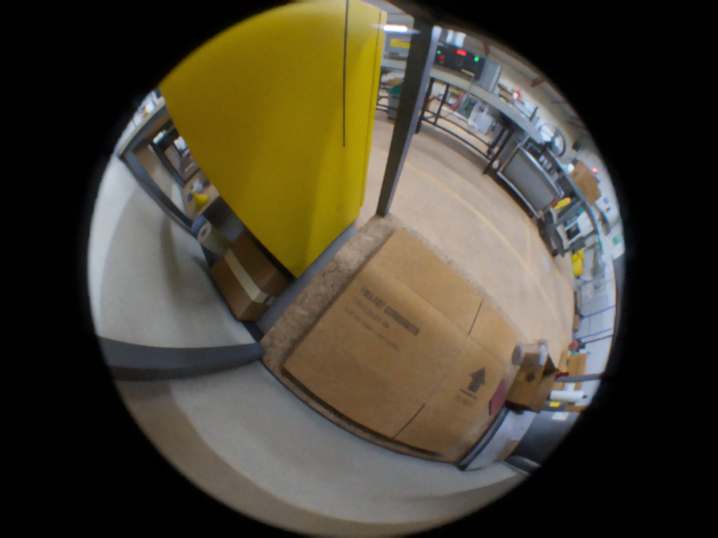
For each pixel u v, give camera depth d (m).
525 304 0.670
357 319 0.405
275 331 0.416
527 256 0.813
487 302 0.431
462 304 0.427
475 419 0.273
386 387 0.343
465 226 0.838
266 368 0.390
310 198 0.399
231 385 0.210
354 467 0.167
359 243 0.527
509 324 0.438
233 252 0.547
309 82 0.136
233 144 0.140
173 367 0.081
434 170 1.023
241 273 0.518
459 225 0.835
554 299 0.685
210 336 0.277
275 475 0.066
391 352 0.378
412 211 0.841
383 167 0.976
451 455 0.232
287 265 0.516
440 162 1.087
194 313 0.272
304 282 0.676
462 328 0.401
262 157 0.203
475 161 1.232
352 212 0.684
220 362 0.196
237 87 0.066
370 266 0.458
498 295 0.689
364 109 0.280
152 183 0.182
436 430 0.277
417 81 0.136
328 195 0.457
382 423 0.299
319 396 0.326
